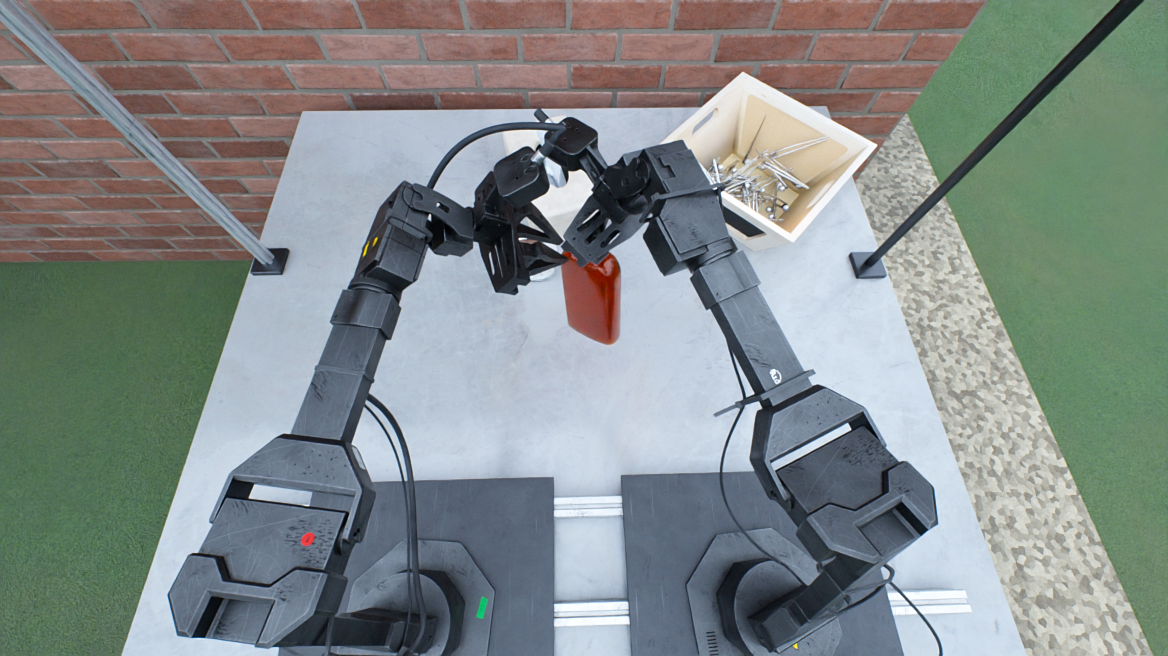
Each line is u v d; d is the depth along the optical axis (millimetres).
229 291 1788
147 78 1147
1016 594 1388
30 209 1560
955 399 1648
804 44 1101
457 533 727
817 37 1087
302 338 906
